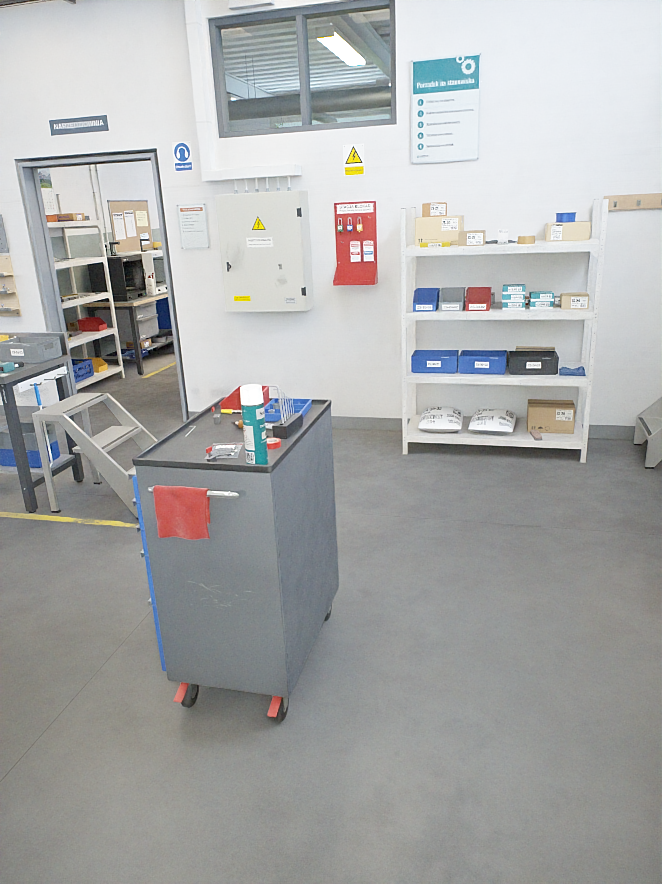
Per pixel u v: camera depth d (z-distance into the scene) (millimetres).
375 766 2073
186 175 4908
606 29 3973
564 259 4450
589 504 3762
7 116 5108
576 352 4628
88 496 4202
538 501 3830
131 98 4823
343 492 4078
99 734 2256
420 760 2087
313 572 2420
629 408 4663
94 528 3763
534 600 2889
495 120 4281
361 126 4532
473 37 4159
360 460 4579
